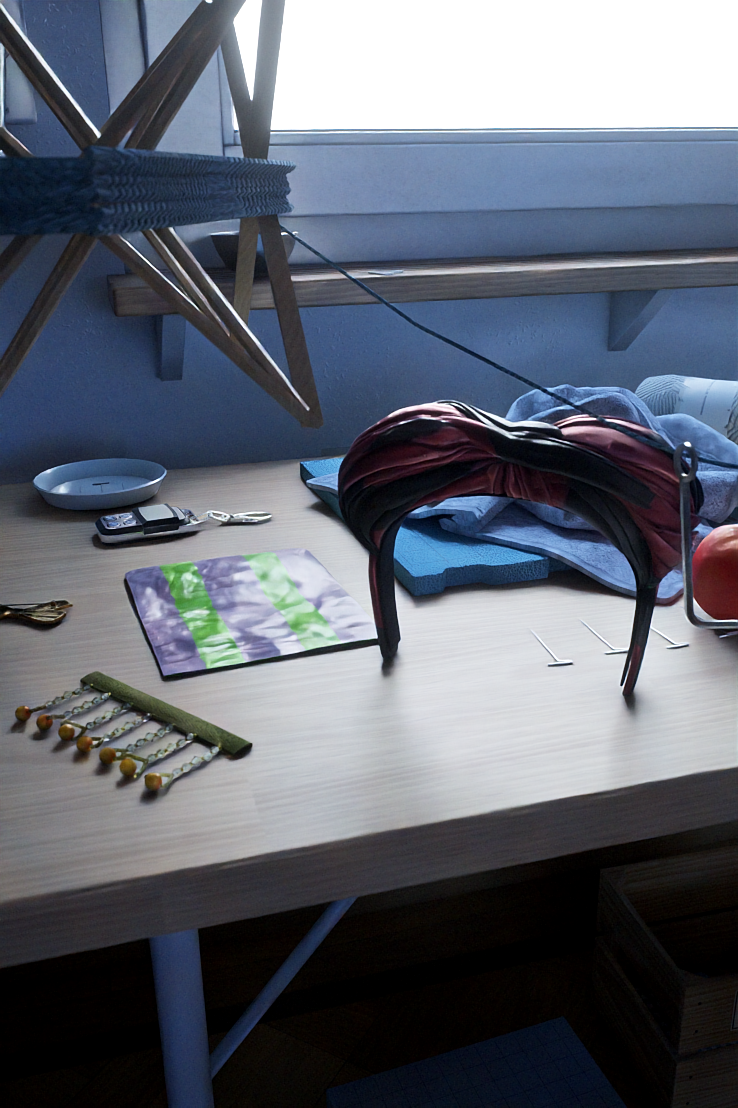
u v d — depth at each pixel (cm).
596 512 47.4
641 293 119.2
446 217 119.9
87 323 110.7
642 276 110.3
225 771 46.2
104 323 111.1
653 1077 114.3
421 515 72.8
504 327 123.8
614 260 117.4
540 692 52.8
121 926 39.6
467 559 67.3
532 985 132.2
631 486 45.8
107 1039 125.1
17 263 33.2
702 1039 108.1
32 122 100.4
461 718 50.4
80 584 68.1
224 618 61.3
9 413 111.6
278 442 120.9
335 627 59.9
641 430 47.4
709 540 59.2
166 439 117.2
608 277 109.2
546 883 151.2
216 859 40.2
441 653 57.3
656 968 110.9
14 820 42.9
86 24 101.3
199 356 115.1
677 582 65.4
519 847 43.8
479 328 123.0
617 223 125.9
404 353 121.5
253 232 54.9
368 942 140.2
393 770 46.1
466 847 43.0
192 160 39.5
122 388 114.0
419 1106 110.5
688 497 43.5
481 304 122.1
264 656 56.8
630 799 44.6
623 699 51.9
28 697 53.2
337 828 42.0
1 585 68.2
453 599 64.6
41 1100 117.0
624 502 46.6
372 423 123.3
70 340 110.8
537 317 124.6
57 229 32.8
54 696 53.3
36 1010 129.7
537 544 68.4
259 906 41.1
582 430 47.7
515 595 65.0
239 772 46.1
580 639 58.7
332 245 117.4
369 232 118.0
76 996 131.9
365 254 118.7
